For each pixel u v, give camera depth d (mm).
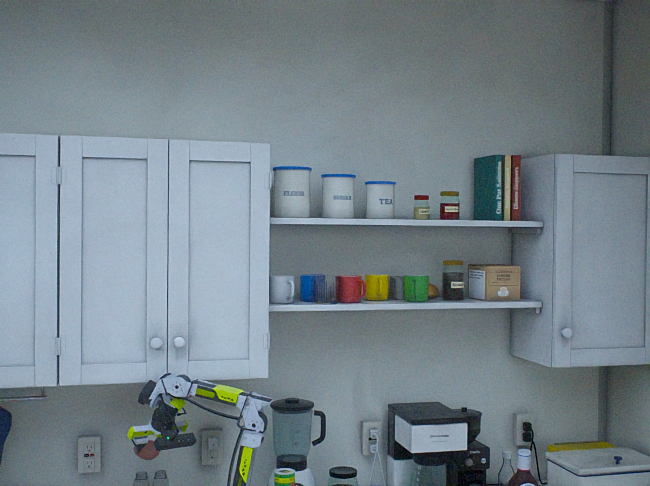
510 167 2861
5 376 2345
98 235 2410
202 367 2486
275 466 2771
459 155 3034
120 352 2432
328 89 2903
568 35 3140
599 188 2831
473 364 3063
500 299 2878
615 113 3168
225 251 2506
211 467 2821
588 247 2824
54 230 2372
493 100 3065
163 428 2391
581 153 3163
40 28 2655
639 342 2882
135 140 2424
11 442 2654
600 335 2842
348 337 2937
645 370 2981
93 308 2410
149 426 2397
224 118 2811
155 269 2445
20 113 2644
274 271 2865
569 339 2802
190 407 2799
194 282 2483
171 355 2462
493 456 3091
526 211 2981
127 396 2745
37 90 2656
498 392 3091
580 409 3181
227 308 2510
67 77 2678
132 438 2388
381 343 2970
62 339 2380
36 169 2356
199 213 2484
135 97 2734
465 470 2831
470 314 3057
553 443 3154
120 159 2422
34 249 2366
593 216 2827
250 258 2518
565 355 2799
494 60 3063
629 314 2870
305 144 2885
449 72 3018
